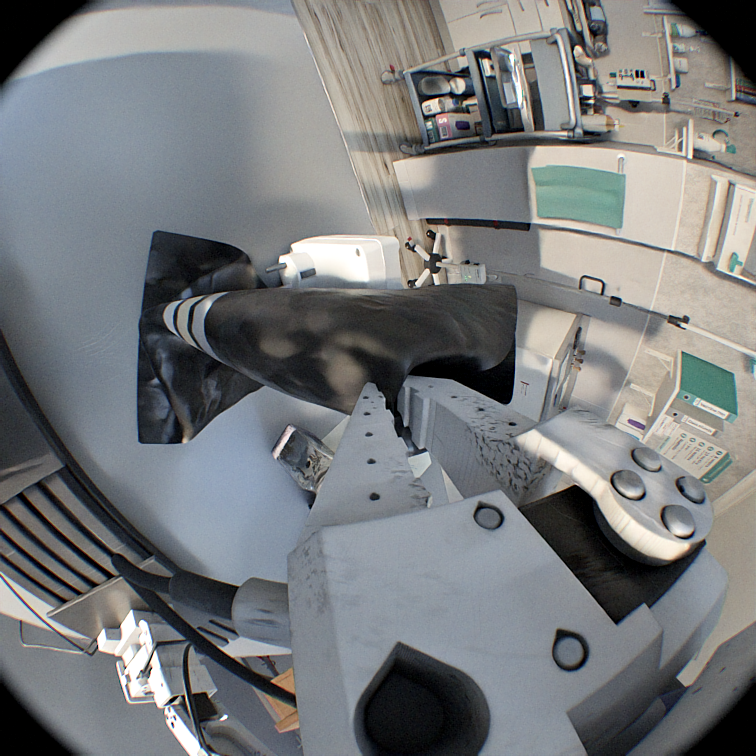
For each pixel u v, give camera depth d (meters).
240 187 0.182
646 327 1.005
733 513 0.811
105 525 0.153
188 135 0.135
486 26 0.720
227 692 1.229
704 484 1.058
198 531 0.264
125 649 0.152
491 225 1.225
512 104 0.637
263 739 0.973
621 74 0.560
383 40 0.785
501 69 0.537
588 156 0.610
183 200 0.158
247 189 0.187
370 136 1.031
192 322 0.126
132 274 0.153
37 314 0.108
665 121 0.678
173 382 0.179
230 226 0.192
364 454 0.059
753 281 0.348
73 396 0.144
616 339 1.176
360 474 0.053
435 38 0.917
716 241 0.439
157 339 0.169
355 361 0.094
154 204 0.144
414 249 1.407
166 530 0.234
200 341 0.130
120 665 0.136
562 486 2.259
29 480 0.098
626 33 0.432
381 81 0.901
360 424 0.070
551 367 1.174
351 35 0.696
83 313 0.135
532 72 0.995
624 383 1.273
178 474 0.231
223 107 0.139
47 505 0.113
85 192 0.104
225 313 0.118
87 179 0.101
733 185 0.277
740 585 0.472
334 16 0.600
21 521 0.098
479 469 0.064
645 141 0.856
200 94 0.122
